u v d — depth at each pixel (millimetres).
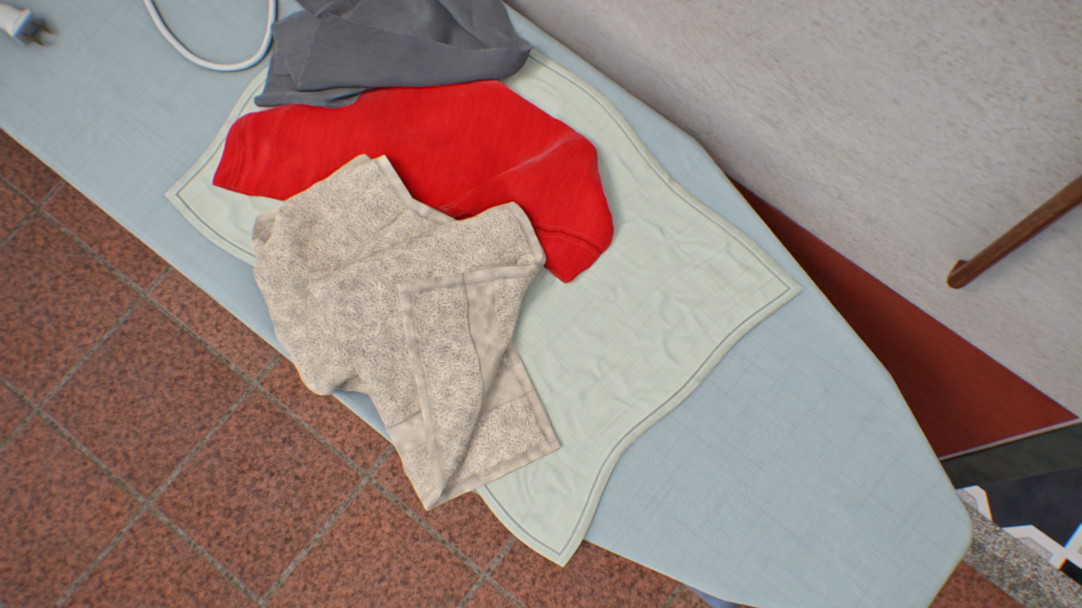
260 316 822
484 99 838
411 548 1639
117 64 879
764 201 914
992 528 1610
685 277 816
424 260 785
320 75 837
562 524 773
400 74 836
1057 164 601
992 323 820
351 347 756
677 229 825
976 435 1046
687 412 791
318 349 775
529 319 812
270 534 1652
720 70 772
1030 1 511
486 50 842
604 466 782
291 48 859
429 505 771
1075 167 593
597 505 777
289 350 791
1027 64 549
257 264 793
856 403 788
